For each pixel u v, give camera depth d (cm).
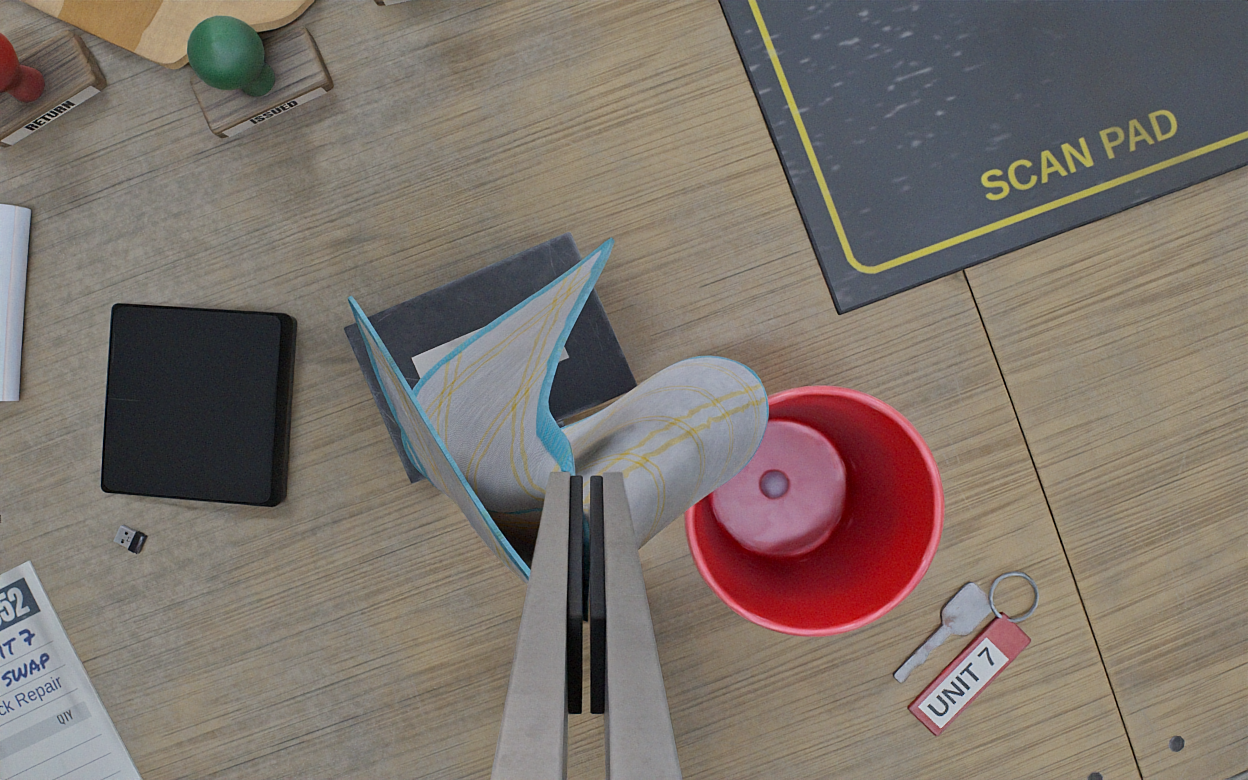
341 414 52.0
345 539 52.0
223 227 51.8
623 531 14.9
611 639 12.9
